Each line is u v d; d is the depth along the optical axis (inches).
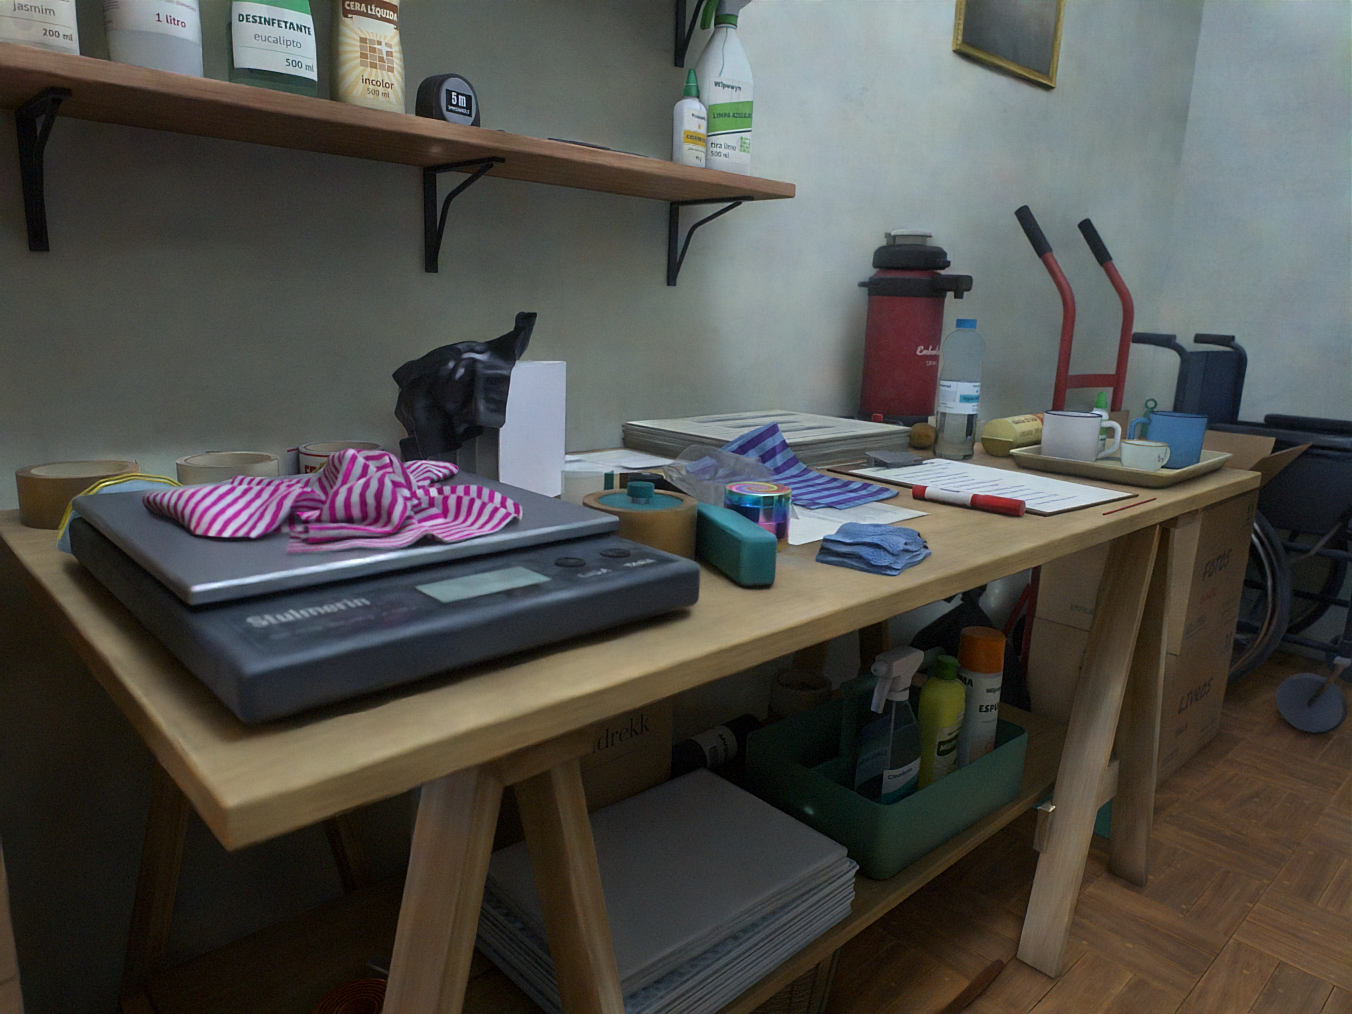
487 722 19.38
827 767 48.82
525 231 51.06
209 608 20.70
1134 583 52.66
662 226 57.75
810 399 71.00
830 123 66.83
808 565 32.04
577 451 56.34
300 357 43.88
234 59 35.05
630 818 43.68
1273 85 104.19
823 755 56.85
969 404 55.68
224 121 35.43
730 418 59.95
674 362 60.53
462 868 22.56
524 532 25.97
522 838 44.31
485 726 19.32
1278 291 106.22
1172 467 54.88
